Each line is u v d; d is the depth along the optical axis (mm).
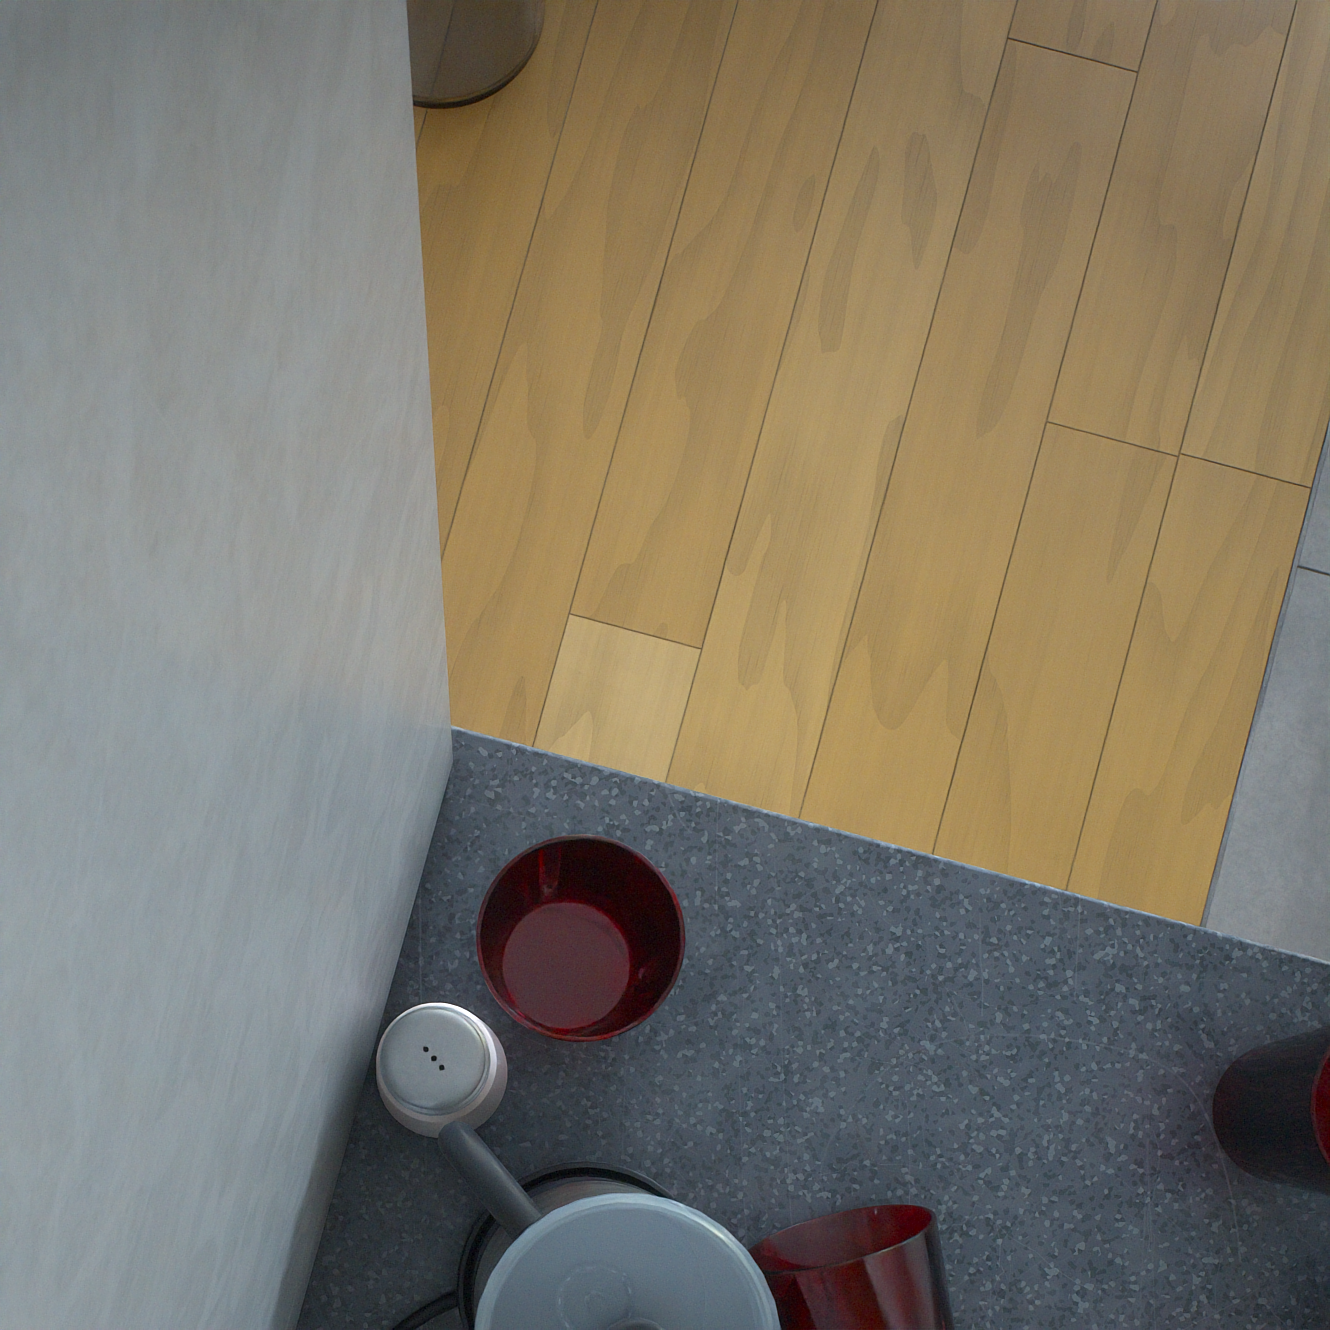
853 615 1496
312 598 230
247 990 266
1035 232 1511
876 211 1512
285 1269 463
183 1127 242
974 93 1517
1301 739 1491
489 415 1503
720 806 569
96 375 122
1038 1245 562
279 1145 368
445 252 1510
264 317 164
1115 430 1504
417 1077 455
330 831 312
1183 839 1486
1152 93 1518
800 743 1490
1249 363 1506
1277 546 1499
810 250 1511
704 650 1493
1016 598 1496
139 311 127
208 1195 284
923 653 1494
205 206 136
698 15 1520
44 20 97
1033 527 1499
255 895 249
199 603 169
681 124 1515
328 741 279
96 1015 173
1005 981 566
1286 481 1502
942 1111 564
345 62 168
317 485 212
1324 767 1490
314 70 158
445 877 568
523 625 1494
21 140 98
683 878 568
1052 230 1512
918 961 567
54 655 129
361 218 195
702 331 1507
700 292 1508
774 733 1490
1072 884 1484
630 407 1504
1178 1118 564
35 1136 162
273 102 147
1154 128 1516
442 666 440
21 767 129
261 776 228
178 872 193
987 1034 566
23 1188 163
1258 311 1509
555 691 1491
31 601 121
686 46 1519
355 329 209
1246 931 1483
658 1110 564
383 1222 562
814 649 1494
